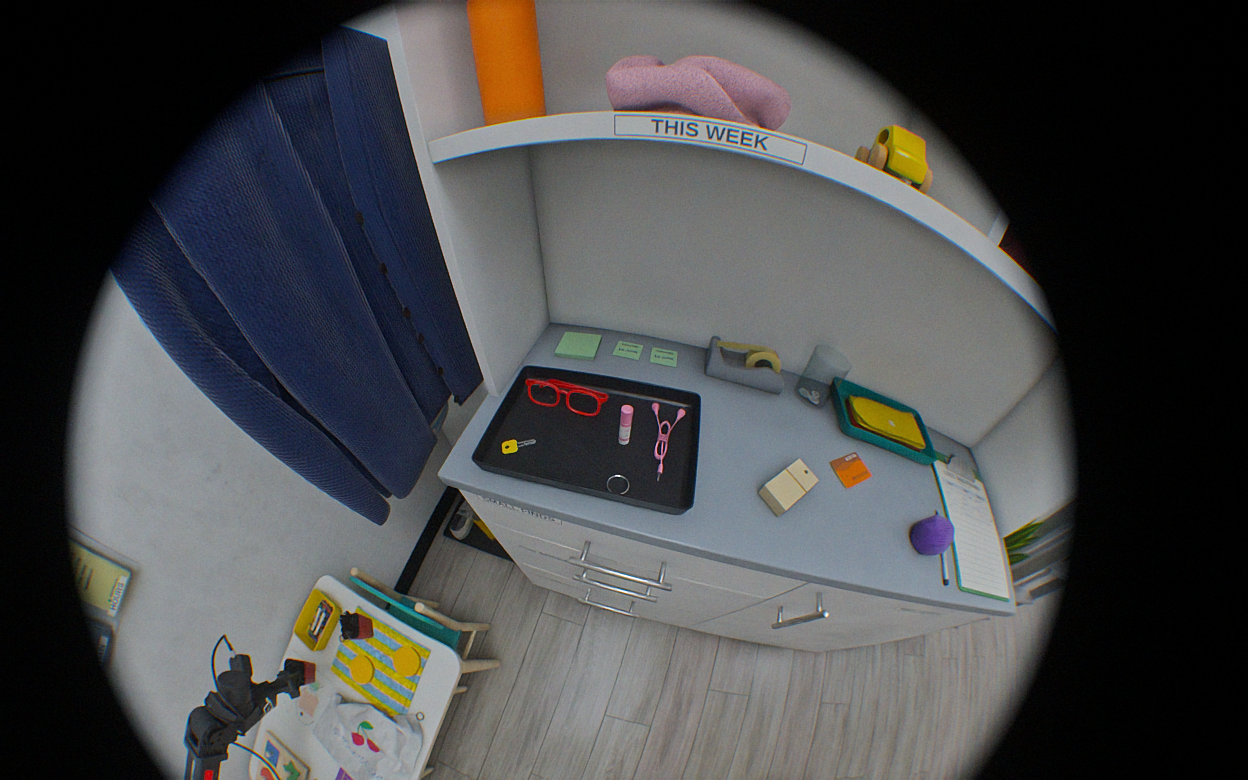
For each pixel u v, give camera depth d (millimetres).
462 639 1109
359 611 682
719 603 591
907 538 323
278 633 602
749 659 985
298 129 134
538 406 494
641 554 472
